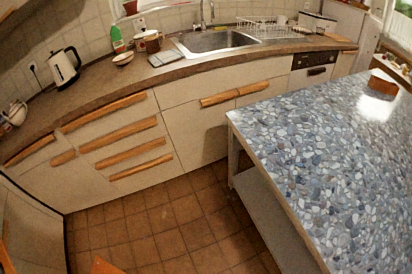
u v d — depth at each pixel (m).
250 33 0.942
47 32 0.536
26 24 0.388
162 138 0.836
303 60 0.884
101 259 0.771
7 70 0.444
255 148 0.536
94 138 0.655
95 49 0.817
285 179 0.451
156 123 0.731
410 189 0.317
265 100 0.706
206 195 1.151
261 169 0.510
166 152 0.936
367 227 0.298
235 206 1.081
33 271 0.291
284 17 1.084
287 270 0.588
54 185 0.677
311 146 0.523
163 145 0.888
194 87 0.725
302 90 0.755
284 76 0.918
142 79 0.577
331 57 0.951
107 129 0.658
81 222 0.956
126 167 0.873
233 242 0.911
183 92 0.719
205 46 1.023
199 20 1.009
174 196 1.153
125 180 0.944
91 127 0.608
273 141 0.550
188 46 0.977
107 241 0.885
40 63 0.624
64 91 0.646
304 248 0.651
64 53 0.598
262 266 0.783
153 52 0.768
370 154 0.465
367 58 1.181
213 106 0.853
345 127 0.570
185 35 0.947
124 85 0.563
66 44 0.675
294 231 0.726
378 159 0.444
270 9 1.121
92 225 0.954
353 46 0.969
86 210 1.036
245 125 0.609
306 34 1.006
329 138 0.539
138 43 0.786
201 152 1.079
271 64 0.813
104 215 1.025
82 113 0.528
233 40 1.045
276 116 0.633
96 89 0.580
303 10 1.214
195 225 1.002
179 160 1.060
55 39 0.604
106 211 1.050
